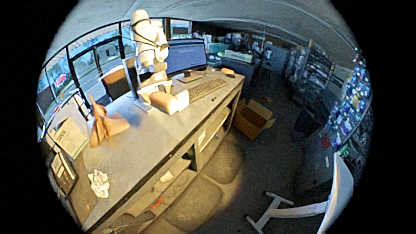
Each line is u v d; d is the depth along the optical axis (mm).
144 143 357
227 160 1264
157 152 335
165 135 398
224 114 1250
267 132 1656
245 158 1288
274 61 5528
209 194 909
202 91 659
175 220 615
